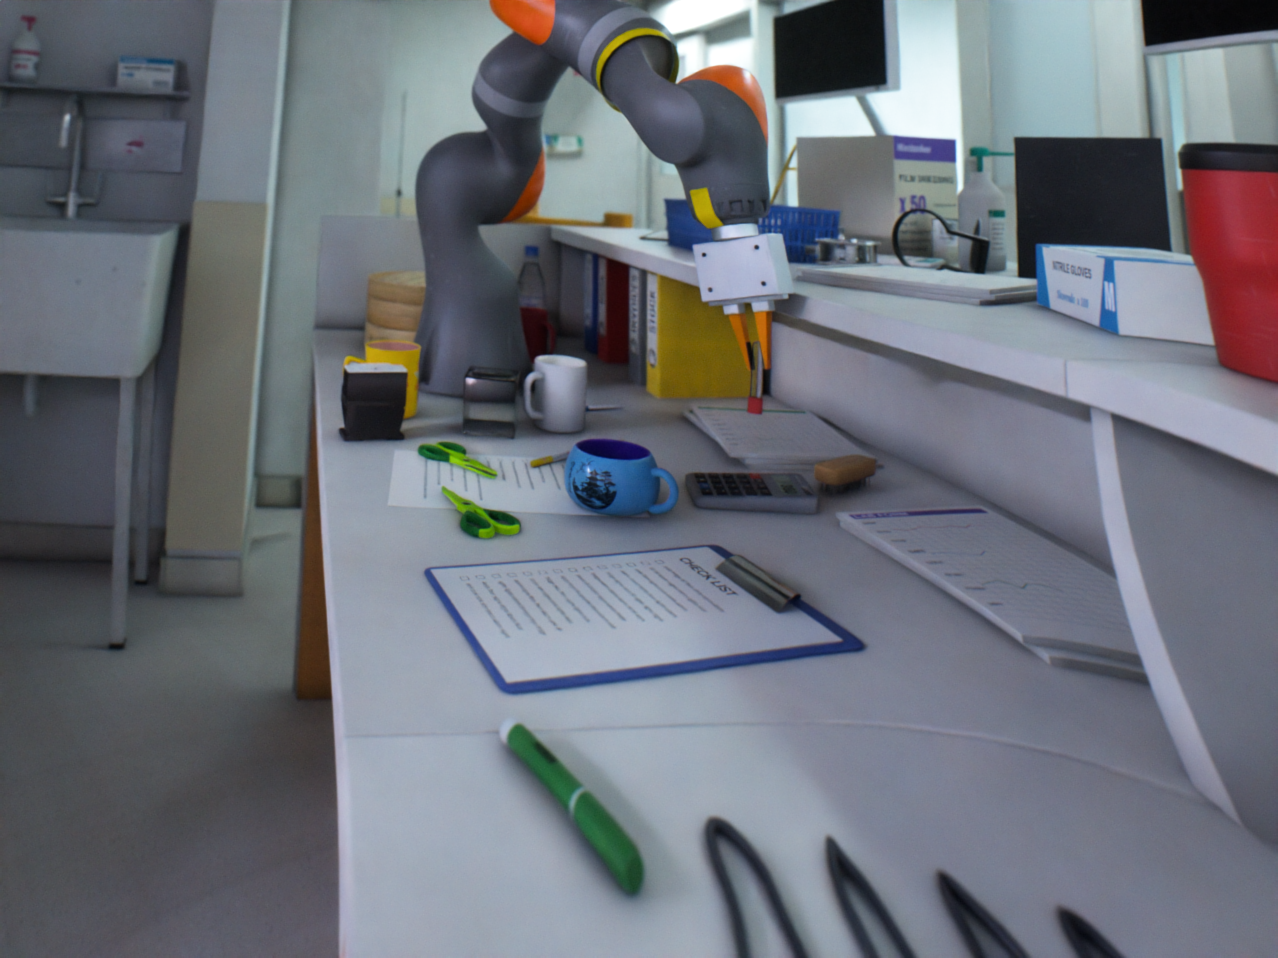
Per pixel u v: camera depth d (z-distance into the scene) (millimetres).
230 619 2318
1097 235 1331
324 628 1995
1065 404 998
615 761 579
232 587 2454
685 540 965
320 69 3428
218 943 1416
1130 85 2842
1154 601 670
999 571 867
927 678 699
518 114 1565
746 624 762
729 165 1137
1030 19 3327
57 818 1611
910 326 898
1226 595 678
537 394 1393
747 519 1030
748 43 5788
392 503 1045
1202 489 689
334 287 2153
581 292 2200
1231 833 646
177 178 2824
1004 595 819
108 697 1925
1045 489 1016
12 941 1450
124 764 1724
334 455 1210
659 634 743
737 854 520
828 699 660
